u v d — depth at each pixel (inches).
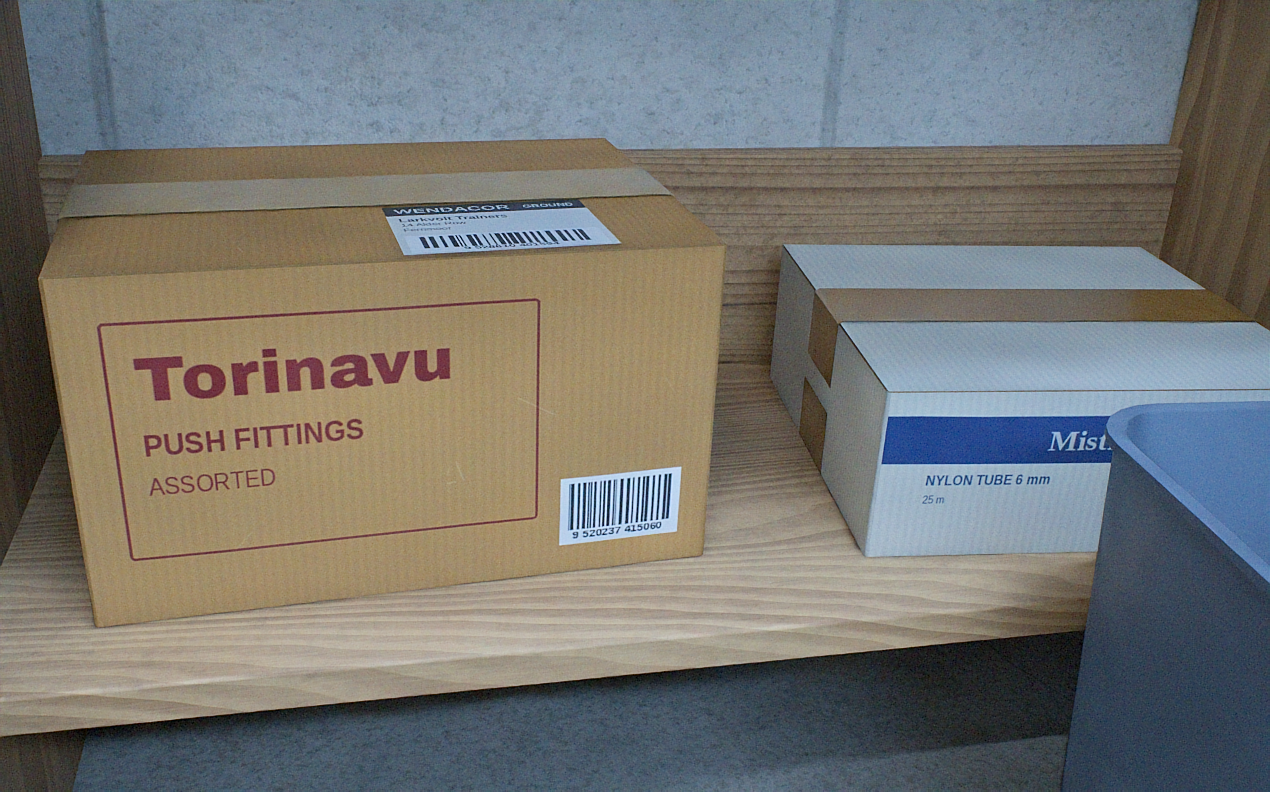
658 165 28.74
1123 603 19.09
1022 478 22.75
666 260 20.29
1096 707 20.14
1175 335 24.76
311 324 19.05
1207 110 30.54
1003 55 30.21
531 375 20.46
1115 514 19.15
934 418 22.05
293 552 20.58
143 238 19.45
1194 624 17.24
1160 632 18.11
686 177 29.00
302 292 18.83
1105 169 31.20
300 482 20.07
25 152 25.12
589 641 20.47
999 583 22.57
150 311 18.33
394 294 19.23
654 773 27.41
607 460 21.51
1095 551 23.66
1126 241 32.21
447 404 20.25
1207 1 30.33
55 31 25.67
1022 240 31.55
